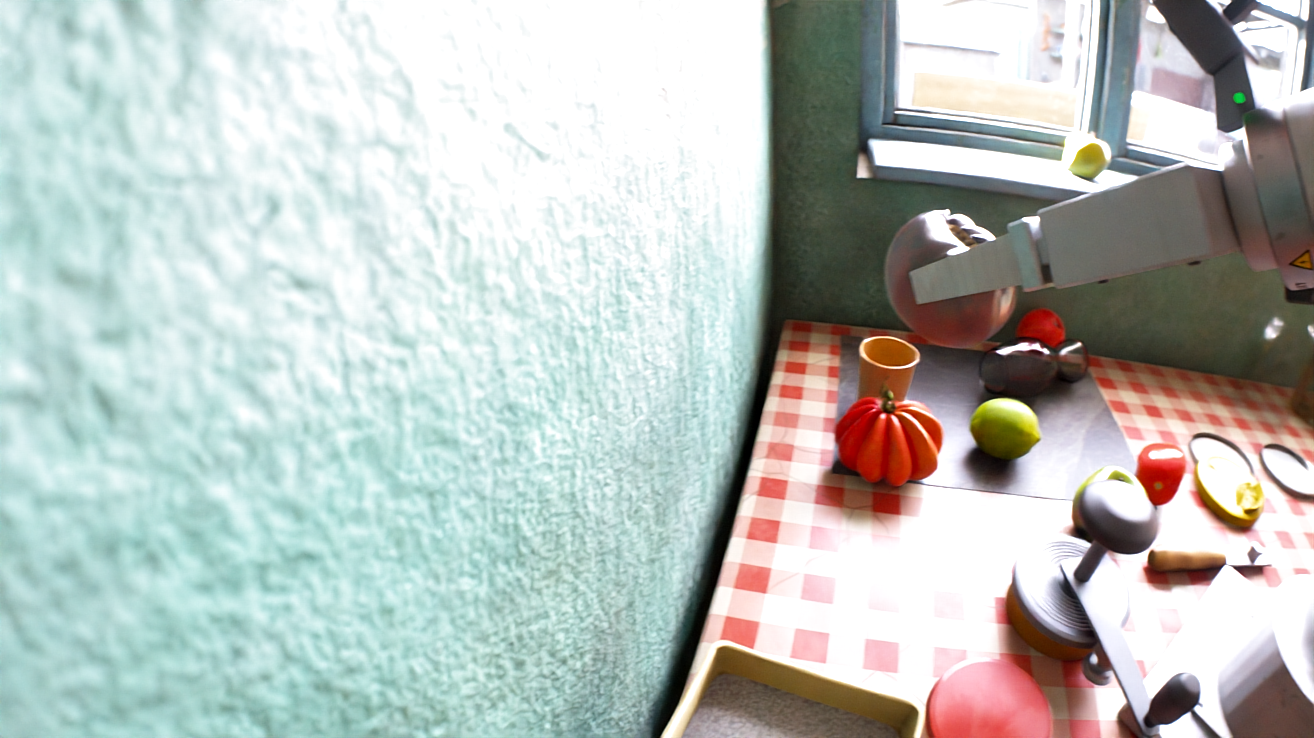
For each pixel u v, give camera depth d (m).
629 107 0.192
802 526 0.446
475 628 0.134
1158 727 0.210
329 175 0.078
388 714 0.102
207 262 0.060
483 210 0.119
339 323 0.085
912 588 0.381
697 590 0.452
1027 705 0.278
